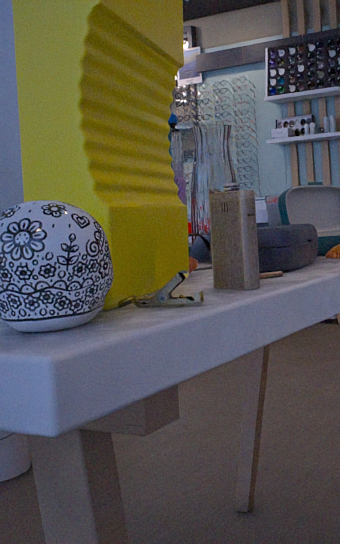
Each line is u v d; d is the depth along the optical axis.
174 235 0.625
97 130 0.500
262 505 1.830
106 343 0.354
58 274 0.377
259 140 5.326
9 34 0.476
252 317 0.491
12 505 1.929
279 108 5.246
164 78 0.645
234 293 0.528
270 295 0.519
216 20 5.562
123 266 0.493
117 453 2.307
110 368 0.354
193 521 1.759
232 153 5.439
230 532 1.686
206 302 0.484
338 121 4.999
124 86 0.555
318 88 4.956
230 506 1.836
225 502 1.863
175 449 2.312
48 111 0.473
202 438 2.409
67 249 0.378
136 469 2.149
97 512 0.513
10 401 0.330
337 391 2.916
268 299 0.514
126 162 0.545
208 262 0.889
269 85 5.153
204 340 0.434
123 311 0.463
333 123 4.879
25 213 0.383
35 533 1.745
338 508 1.784
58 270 0.377
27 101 0.475
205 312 0.440
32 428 0.323
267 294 0.517
